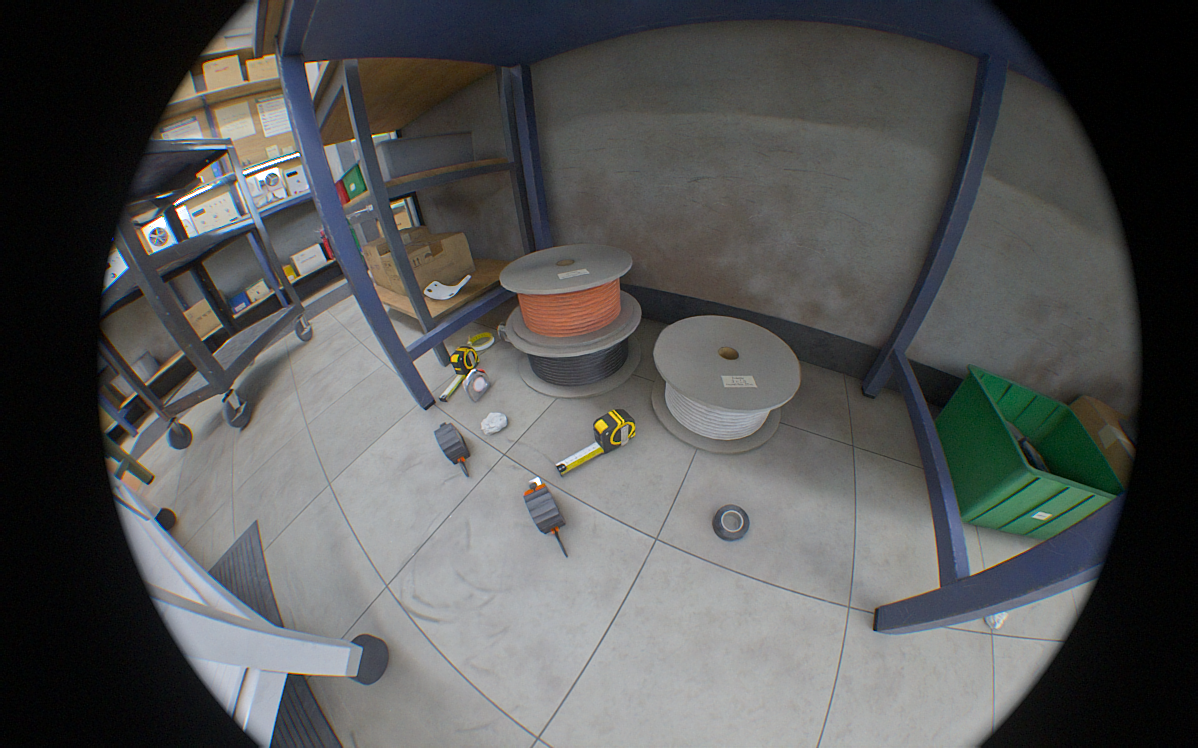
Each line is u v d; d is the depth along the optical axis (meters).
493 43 0.343
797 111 0.375
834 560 0.321
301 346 0.949
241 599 0.185
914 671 0.156
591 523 0.415
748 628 0.273
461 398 0.645
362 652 0.183
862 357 0.595
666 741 0.172
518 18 0.274
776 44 0.306
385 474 0.468
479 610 0.300
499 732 0.173
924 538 0.299
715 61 0.379
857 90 0.290
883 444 0.467
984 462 0.269
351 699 0.153
